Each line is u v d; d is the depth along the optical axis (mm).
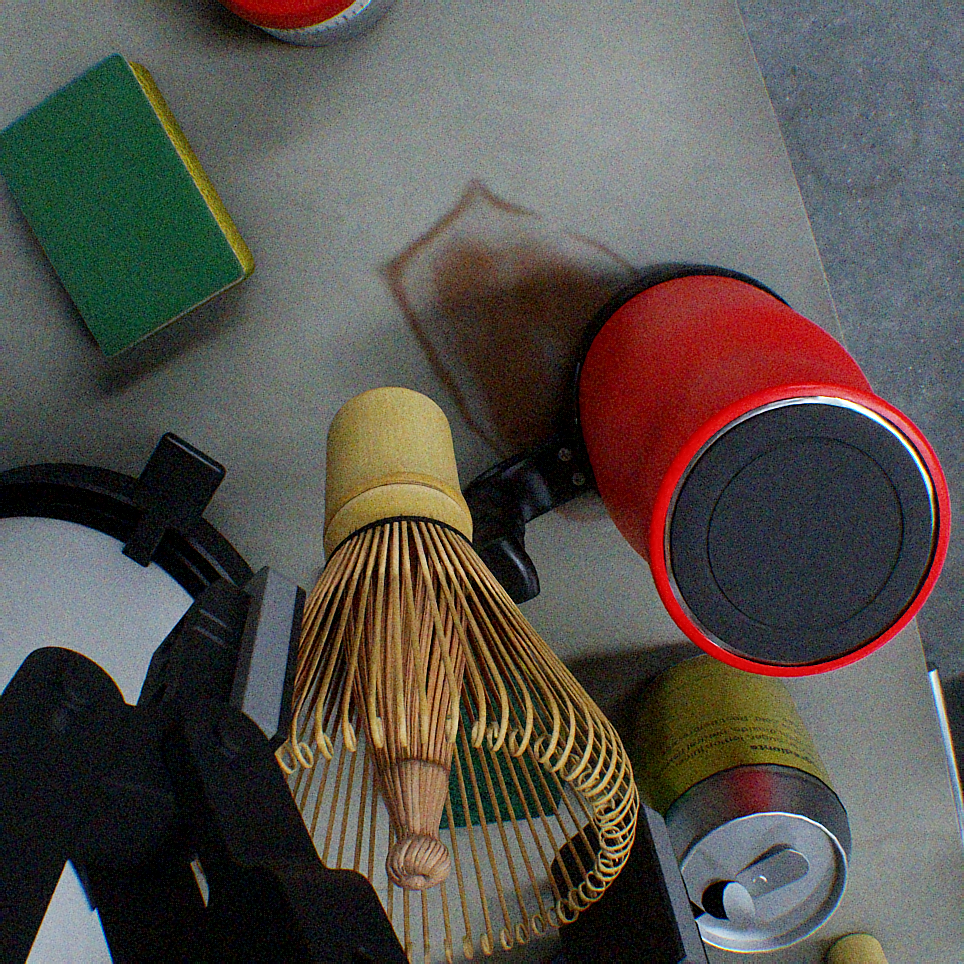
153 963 106
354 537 189
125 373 395
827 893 321
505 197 371
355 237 377
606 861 162
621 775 148
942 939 456
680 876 165
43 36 359
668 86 356
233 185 373
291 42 351
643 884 162
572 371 373
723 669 390
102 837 109
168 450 361
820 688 420
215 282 355
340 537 195
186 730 110
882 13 1129
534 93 359
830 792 325
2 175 347
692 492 224
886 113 1163
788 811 309
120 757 107
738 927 312
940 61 1141
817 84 1158
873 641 233
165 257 353
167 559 389
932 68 1144
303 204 374
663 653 419
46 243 353
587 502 402
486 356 387
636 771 387
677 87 356
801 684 420
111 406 399
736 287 325
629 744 431
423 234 376
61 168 345
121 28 357
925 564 227
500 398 391
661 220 370
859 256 1214
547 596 414
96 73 335
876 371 1253
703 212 369
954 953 459
